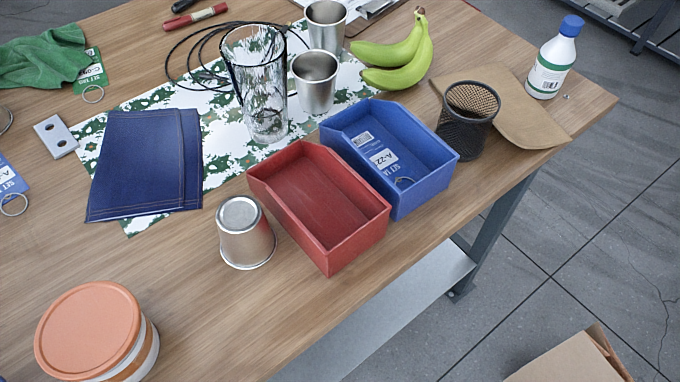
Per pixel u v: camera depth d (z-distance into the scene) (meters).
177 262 0.632
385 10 0.946
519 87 0.817
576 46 2.206
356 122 0.771
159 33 0.911
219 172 0.717
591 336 1.056
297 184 0.700
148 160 0.725
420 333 1.436
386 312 1.227
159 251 0.641
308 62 0.768
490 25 0.923
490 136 0.758
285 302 0.599
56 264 0.631
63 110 0.793
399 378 1.361
